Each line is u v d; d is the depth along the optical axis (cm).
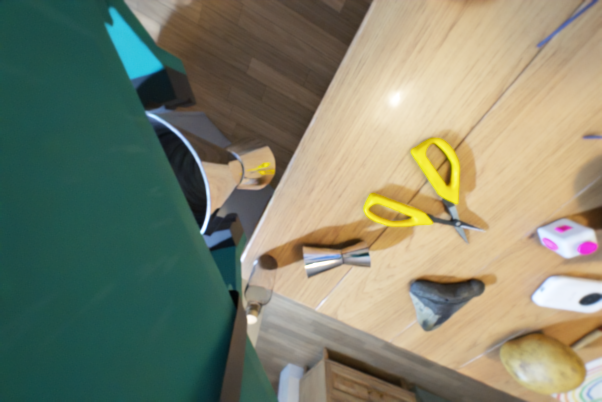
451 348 39.0
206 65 87.2
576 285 29.2
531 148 23.2
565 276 29.6
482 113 22.1
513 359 33.8
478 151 23.8
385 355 162.3
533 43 19.4
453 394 177.9
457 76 20.9
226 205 66.5
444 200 25.7
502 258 29.7
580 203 25.4
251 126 96.3
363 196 27.3
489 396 174.8
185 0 78.5
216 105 93.6
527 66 20.3
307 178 26.9
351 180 26.5
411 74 21.2
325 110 23.3
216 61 86.2
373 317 37.1
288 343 165.8
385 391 154.4
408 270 31.9
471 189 25.7
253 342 44.6
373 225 29.1
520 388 42.6
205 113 95.5
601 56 19.4
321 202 28.2
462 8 18.7
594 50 19.2
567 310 32.8
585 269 29.3
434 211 27.4
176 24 81.9
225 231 8.1
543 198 25.5
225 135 99.0
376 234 29.6
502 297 32.7
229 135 98.9
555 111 21.5
